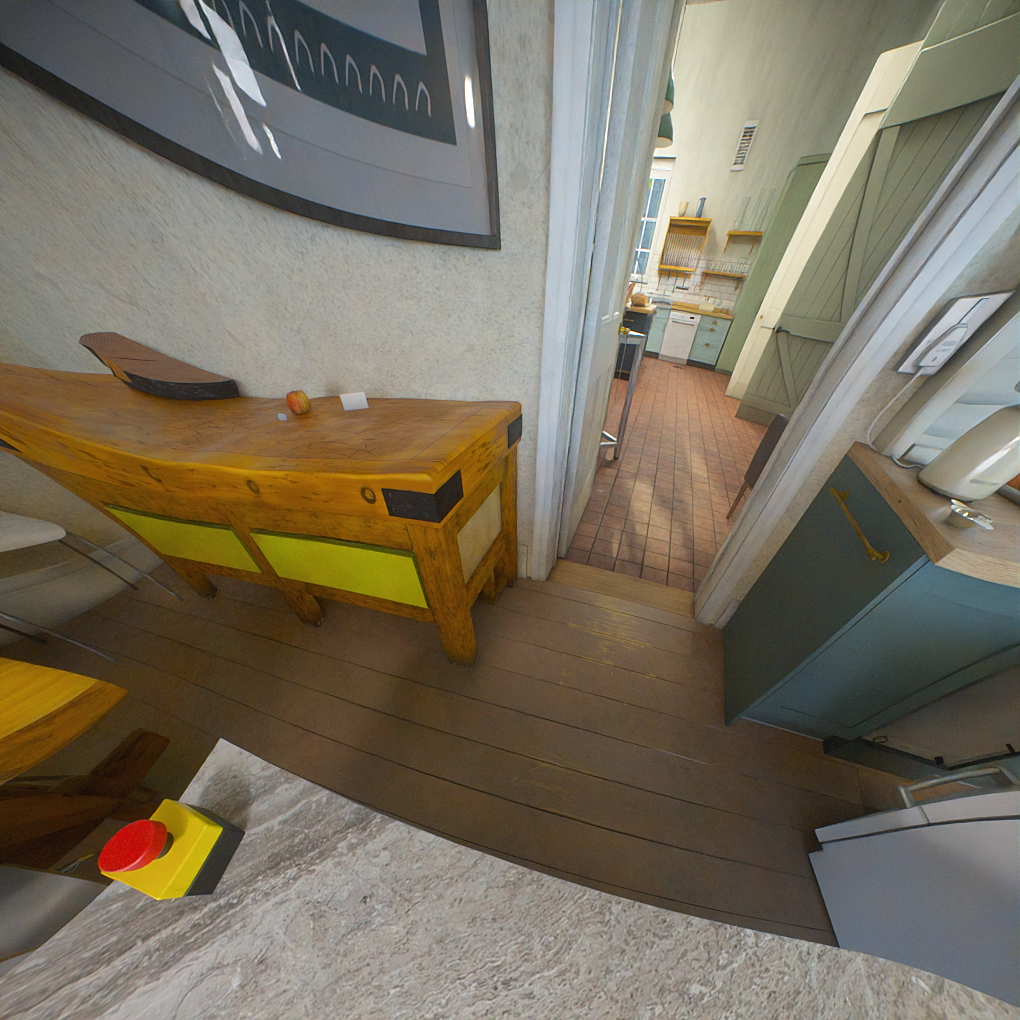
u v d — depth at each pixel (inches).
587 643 57.14
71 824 21.70
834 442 31.61
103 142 29.74
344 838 11.69
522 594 62.25
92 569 54.25
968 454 22.02
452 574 35.98
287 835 11.48
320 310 32.35
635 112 26.97
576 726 48.99
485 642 55.80
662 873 39.39
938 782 30.30
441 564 34.58
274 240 29.29
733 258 177.33
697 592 62.75
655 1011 9.55
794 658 36.55
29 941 18.33
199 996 8.57
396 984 9.46
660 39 28.43
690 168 161.70
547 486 47.57
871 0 141.17
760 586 49.23
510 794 43.31
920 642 27.47
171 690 46.84
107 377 38.93
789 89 149.08
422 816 41.01
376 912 10.54
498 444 35.64
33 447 32.93
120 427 32.47
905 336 23.90
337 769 43.08
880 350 24.73
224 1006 8.51
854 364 25.82
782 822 43.29
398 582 38.51
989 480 22.06
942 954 24.66
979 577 19.71
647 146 34.13
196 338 38.18
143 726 43.13
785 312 106.95
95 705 15.66
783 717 44.43
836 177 111.01
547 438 41.34
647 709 51.49
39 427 30.14
